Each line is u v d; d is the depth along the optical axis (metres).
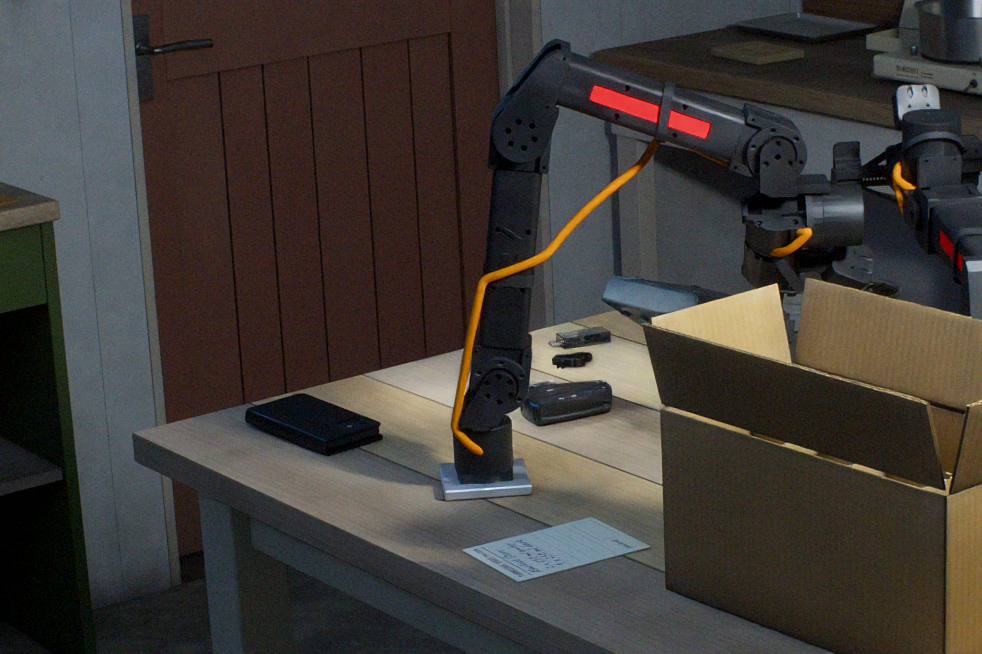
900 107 2.763
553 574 2.456
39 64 4.486
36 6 4.459
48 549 4.244
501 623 2.402
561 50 2.559
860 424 2.140
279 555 2.867
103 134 4.590
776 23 5.330
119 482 4.754
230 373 4.991
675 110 2.569
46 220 3.994
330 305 5.099
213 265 4.920
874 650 2.199
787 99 4.713
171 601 4.799
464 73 5.167
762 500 2.271
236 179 4.912
